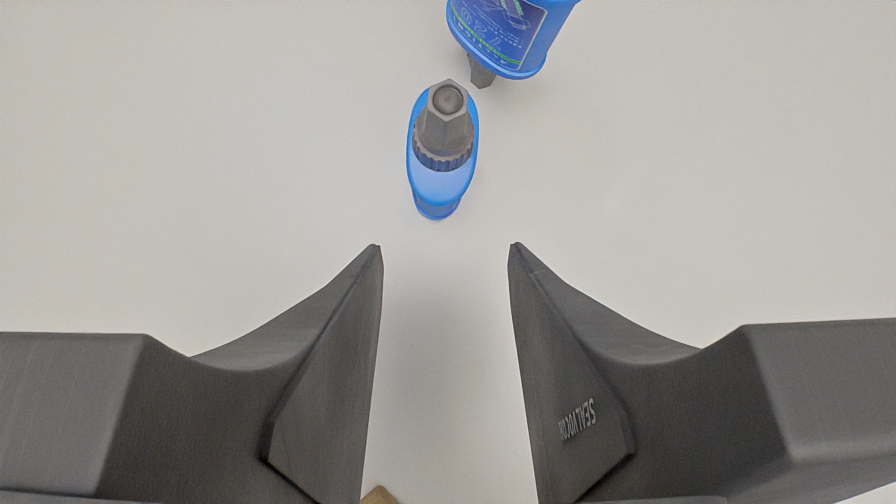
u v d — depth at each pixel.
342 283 0.115
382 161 0.236
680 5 0.243
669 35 0.243
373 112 0.236
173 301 0.231
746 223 0.244
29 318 0.228
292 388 0.073
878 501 0.246
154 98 0.231
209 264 0.232
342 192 0.235
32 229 0.228
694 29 0.243
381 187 0.236
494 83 0.239
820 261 0.245
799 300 0.245
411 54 0.237
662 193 0.242
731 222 0.243
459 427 0.236
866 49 0.248
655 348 0.078
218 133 0.233
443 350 0.236
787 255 0.245
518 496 0.237
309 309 0.100
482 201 0.238
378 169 0.236
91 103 0.230
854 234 0.246
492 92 0.239
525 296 0.127
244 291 0.233
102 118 0.230
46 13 0.229
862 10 0.248
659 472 0.056
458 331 0.237
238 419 0.056
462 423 0.237
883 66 0.248
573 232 0.240
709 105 0.243
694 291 0.242
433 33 0.238
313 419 0.083
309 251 0.234
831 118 0.246
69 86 0.230
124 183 0.230
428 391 0.236
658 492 0.057
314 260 0.234
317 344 0.087
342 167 0.235
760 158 0.244
